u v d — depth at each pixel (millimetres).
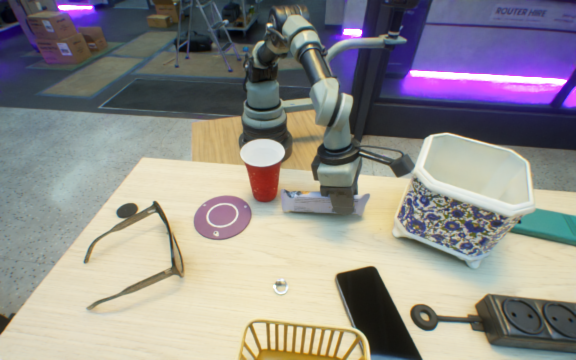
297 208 511
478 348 361
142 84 3184
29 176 2011
